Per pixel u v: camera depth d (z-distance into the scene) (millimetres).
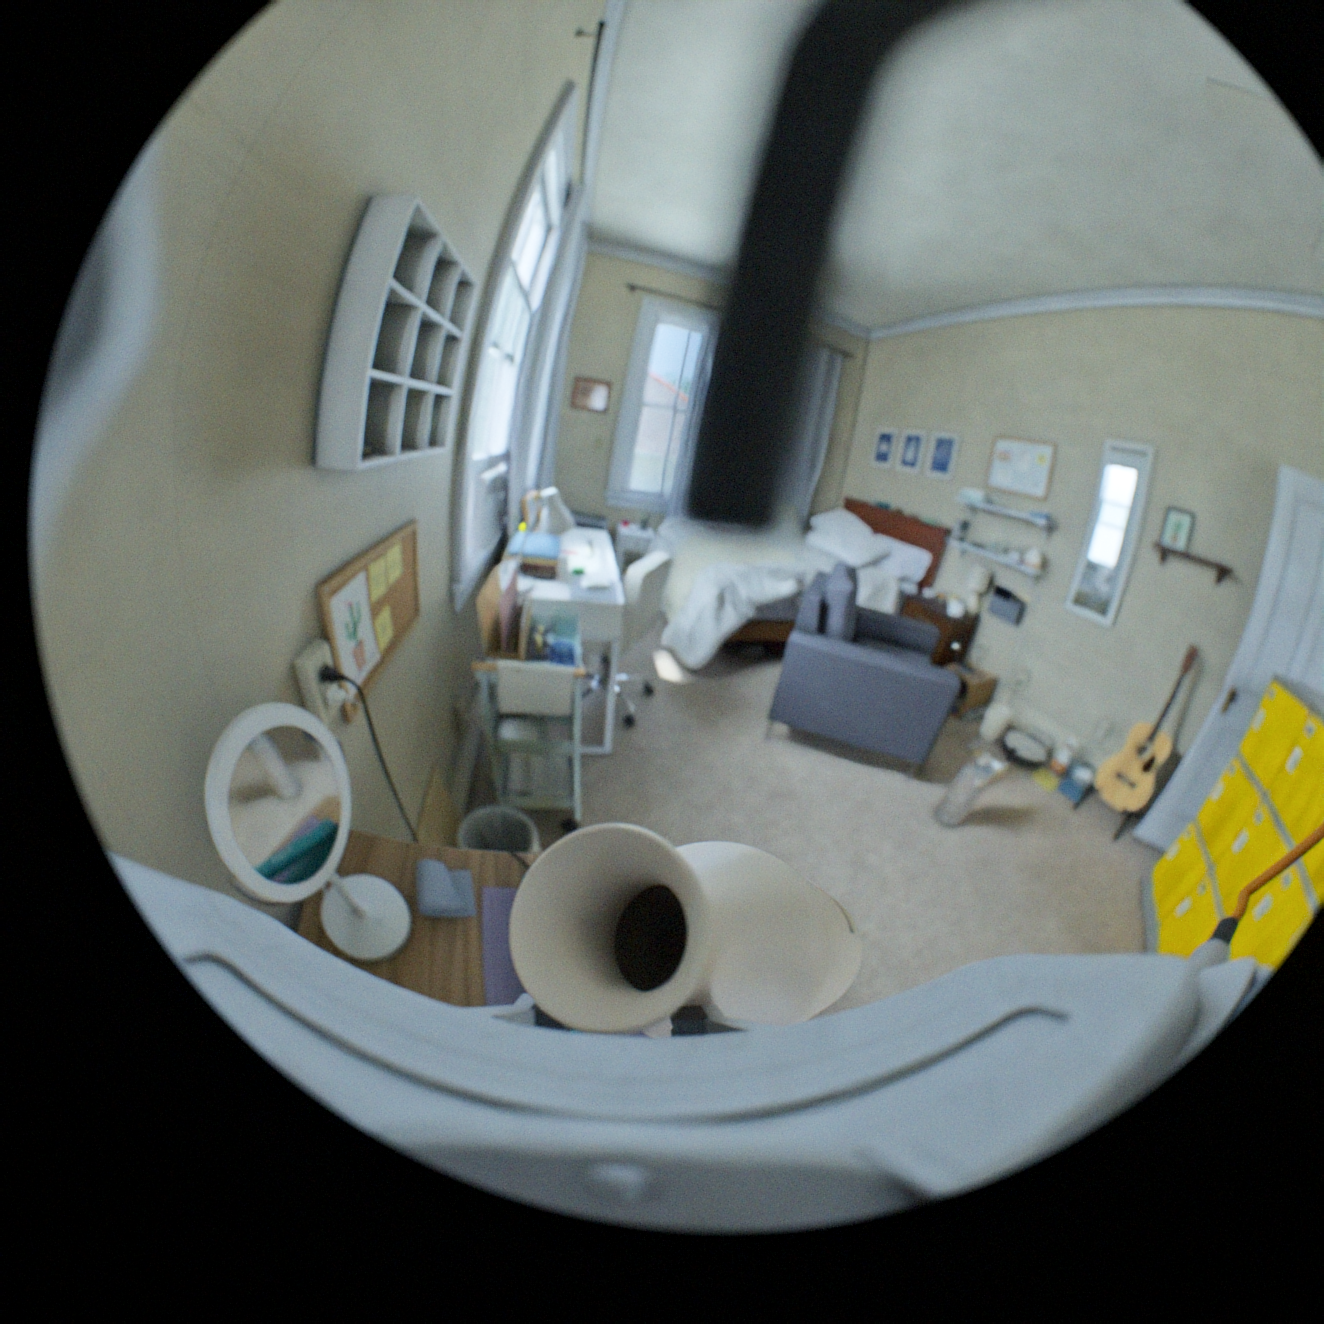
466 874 345
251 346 192
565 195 1533
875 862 1213
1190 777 888
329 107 115
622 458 3657
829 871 1169
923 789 1657
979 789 1337
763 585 2499
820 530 3592
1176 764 1090
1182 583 1324
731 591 2457
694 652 2409
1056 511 2202
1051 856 1106
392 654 654
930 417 3376
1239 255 558
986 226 1705
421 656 870
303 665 328
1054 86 546
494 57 336
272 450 272
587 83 979
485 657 956
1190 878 459
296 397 300
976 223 1719
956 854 1223
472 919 285
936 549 3103
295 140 105
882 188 1718
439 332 595
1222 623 1042
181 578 133
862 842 1320
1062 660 2019
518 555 1368
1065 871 995
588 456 3558
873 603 2910
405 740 701
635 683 2245
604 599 1467
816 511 4574
